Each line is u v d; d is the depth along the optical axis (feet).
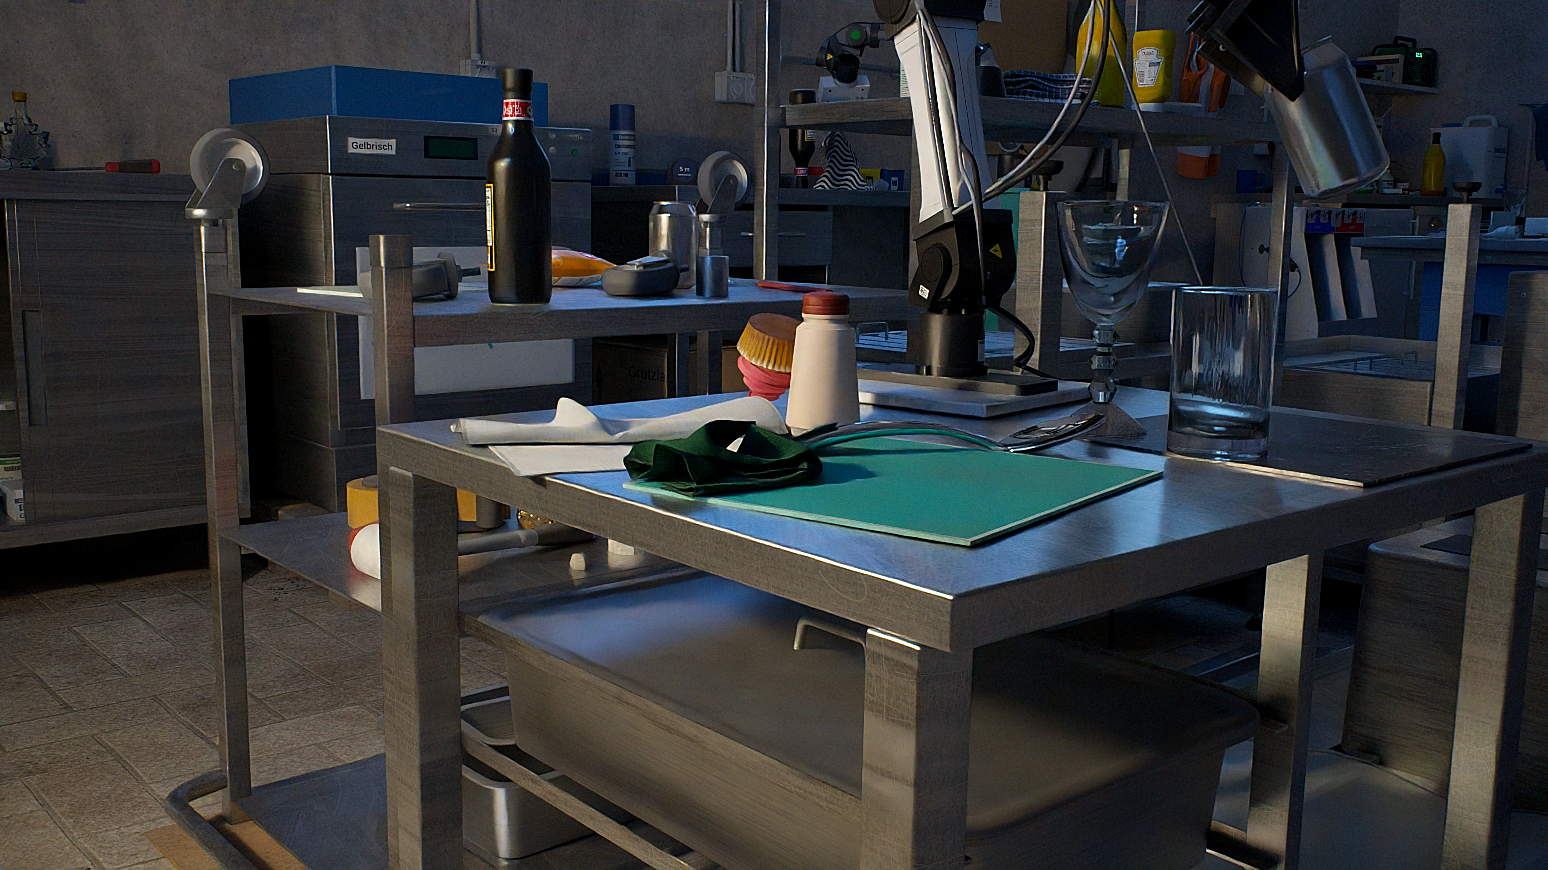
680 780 3.170
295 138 9.325
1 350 10.048
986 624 2.265
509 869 5.388
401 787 3.806
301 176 9.306
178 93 10.702
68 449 9.034
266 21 11.058
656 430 3.470
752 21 14.138
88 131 10.330
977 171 3.997
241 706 5.956
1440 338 7.891
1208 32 3.519
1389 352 11.499
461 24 12.121
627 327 5.051
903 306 5.943
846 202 12.063
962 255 4.230
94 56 10.295
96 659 8.213
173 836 5.886
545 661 3.417
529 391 10.124
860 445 3.516
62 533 8.957
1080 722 3.078
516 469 3.147
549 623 3.723
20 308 8.756
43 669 8.026
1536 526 3.826
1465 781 3.945
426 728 3.721
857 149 15.268
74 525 8.997
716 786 3.064
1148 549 2.537
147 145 10.604
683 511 2.763
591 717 3.424
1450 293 7.827
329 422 9.323
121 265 9.105
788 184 13.383
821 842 2.815
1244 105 19.952
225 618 5.866
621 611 3.843
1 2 9.870
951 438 3.685
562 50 12.786
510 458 3.264
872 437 3.390
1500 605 3.830
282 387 9.870
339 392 9.203
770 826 2.937
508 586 5.040
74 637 8.623
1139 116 7.440
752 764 2.836
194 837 5.500
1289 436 3.761
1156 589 2.566
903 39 4.395
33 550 10.437
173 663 8.160
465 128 9.551
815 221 11.925
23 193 8.578
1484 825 3.915
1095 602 2.449
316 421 9.475
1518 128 21.241
